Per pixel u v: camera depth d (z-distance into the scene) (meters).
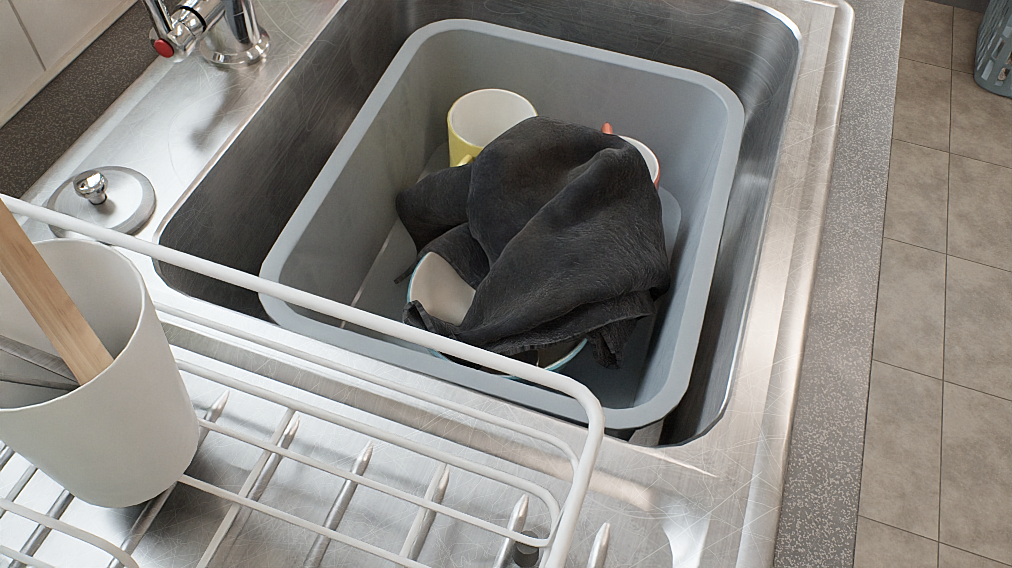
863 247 0.544
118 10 0.658
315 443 0.449
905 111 2.014
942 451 1.462
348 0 0.690
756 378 0.477
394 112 0.705
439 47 0.750
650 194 0.648
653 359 0.630
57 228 0.517
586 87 0.749
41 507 0.422
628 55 0.728
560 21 0.777
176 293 0.498
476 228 0.652
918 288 1.683
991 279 1.704
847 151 0.599
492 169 0.649
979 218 1.807
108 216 0.522
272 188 0.649
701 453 0.447
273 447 0.419
